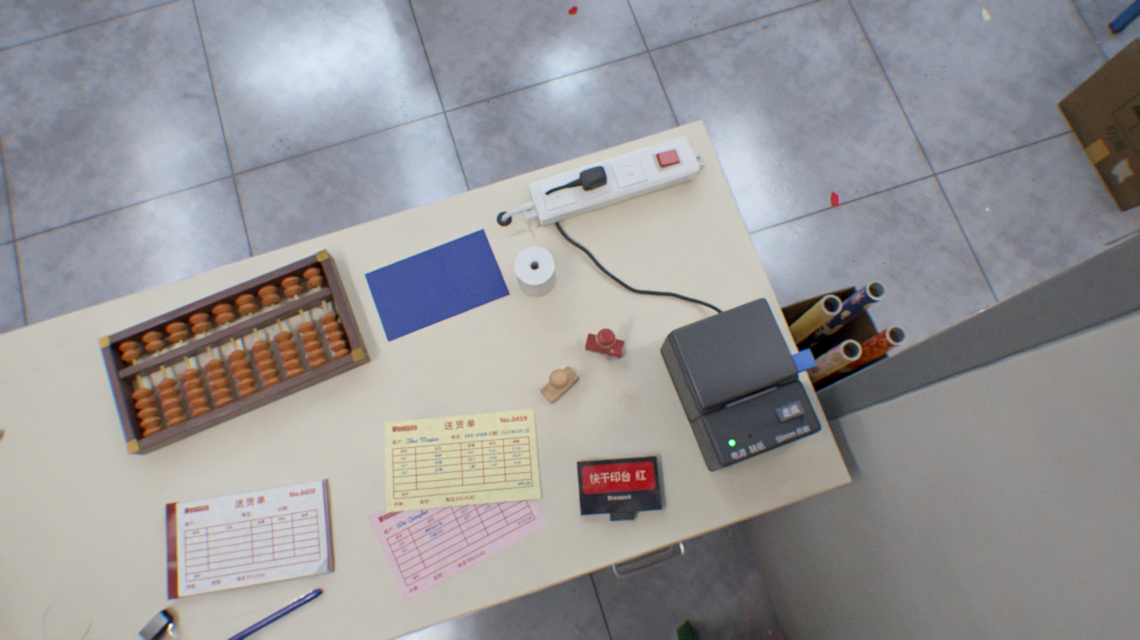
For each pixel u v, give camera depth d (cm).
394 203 201.6
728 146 204.1
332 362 93.5
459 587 89.6
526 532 90.9
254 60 213.5
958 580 79.4
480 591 89.4
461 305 98.4
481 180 202.8
